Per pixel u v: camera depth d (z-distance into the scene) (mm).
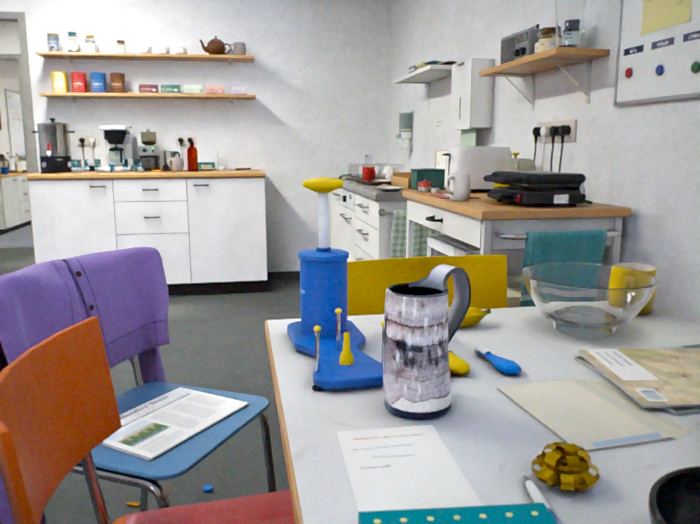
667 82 1743
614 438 676
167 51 4416
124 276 1535
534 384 833
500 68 2412
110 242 4271
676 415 743
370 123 4931
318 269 985
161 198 4280
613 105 1994
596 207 1909
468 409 764
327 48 4766
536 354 967
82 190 4177
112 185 4209
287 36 4697
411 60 4313
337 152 4925
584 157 2204
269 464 1538
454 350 988
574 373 885
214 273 4441
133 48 4515
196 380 2833
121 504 1840
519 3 2659
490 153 2515
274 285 4799
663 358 917
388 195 2905
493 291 1552
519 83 2688
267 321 1156
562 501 563
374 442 678
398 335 719
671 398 770
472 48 3203
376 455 649
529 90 2599
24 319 1256
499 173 2060
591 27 2129
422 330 710
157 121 4637
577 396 790
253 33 4648
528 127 2620
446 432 702
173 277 4393
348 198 3712
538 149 2540
